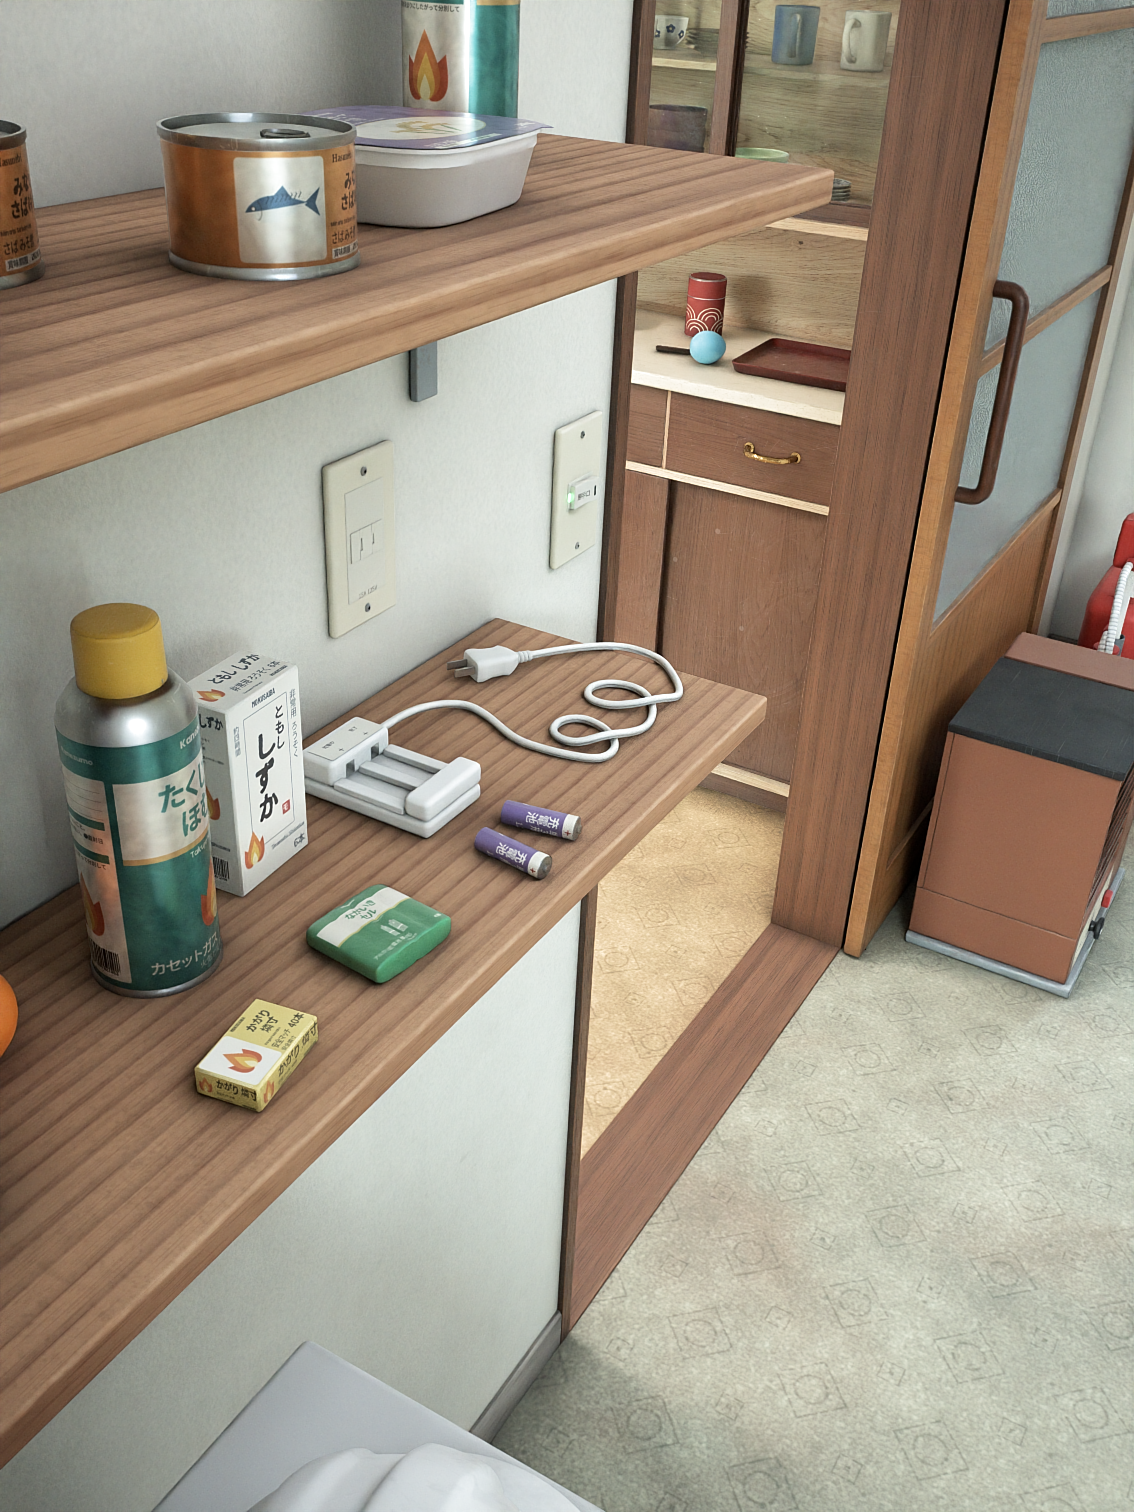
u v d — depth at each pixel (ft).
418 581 3.446
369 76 2.780
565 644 3.668
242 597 2.904
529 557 3.883
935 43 6.144
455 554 3.554
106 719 2.184
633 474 9.053
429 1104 4.332
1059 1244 6.601
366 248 2.040
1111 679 8.306
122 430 1.446
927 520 7.004
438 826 2.893
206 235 1.828
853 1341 6.105
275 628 3.025
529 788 3.063
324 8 2.623
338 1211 4.027
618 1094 7.319
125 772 2.215
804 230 8.249
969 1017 7.947
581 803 3.021
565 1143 5.448
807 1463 5.615
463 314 1.901
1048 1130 7.225
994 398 6.827
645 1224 6.597
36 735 2.532
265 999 2.445
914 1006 8.008
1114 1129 7.250
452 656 3.583
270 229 1.818
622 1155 6.948
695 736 3.286
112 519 2.539
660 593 9.347
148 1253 1.981
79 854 2.335
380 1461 2.093
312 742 3.192
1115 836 8.311
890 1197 6.803
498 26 2.600
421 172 2.109
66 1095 2.233
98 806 2.248
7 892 2.581
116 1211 2.042
